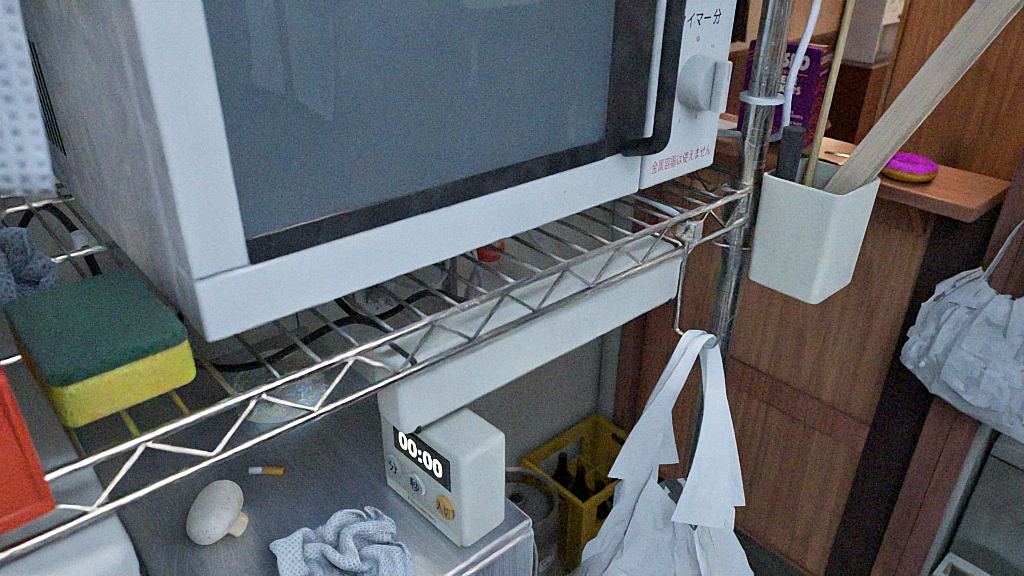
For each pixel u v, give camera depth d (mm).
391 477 634
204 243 362
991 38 518
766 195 634
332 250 414
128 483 646
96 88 398
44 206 611
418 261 460
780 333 1846
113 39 342
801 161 669
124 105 364
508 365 531
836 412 1781
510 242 1856
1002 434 1555
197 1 319
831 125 5486
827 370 1776
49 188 274
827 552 1946
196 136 340
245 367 606
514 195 496
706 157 638
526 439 2228
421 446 571
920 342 1440
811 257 621
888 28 5250
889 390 1658
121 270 421
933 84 536
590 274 577
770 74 606
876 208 1553
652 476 718
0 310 536
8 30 246
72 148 507
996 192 1358
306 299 415
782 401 1894
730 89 4613
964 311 1355
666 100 510
